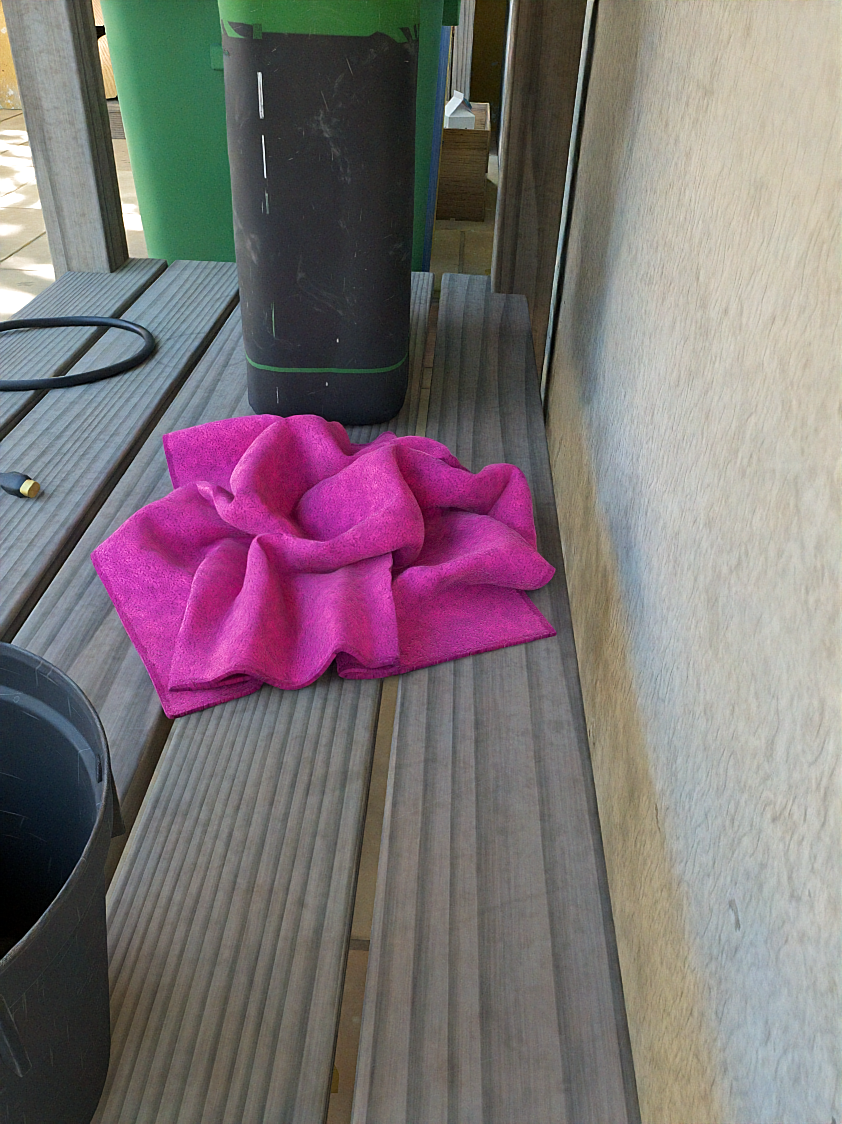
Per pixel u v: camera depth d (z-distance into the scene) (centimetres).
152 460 58.4
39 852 27.8
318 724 39.3
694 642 36.0
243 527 48.2
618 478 54.0
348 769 37.2
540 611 46.5
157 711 39.6
